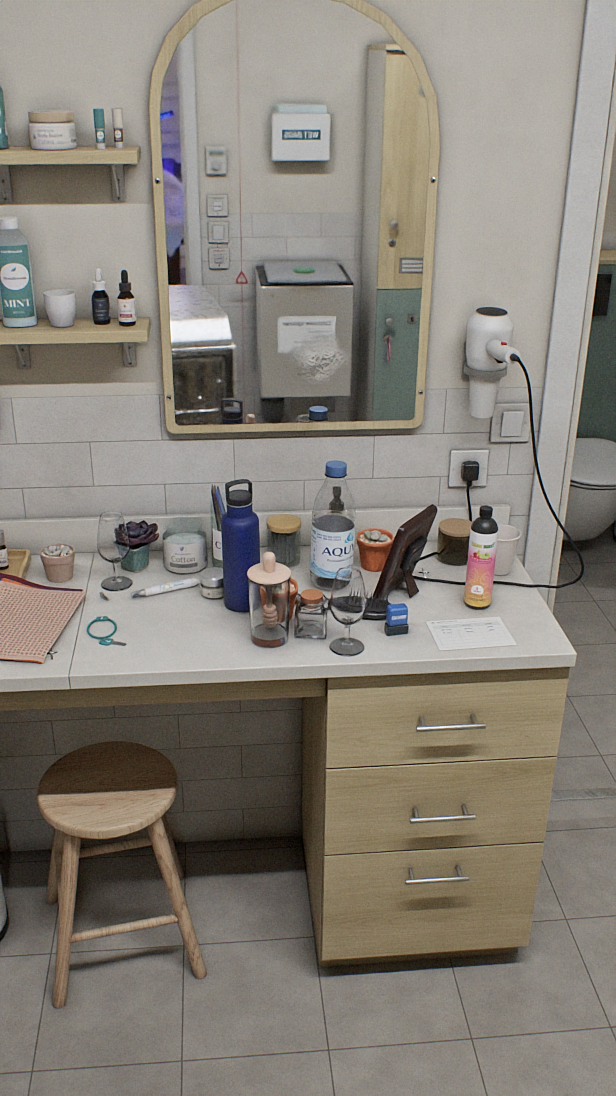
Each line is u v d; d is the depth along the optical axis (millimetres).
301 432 2159
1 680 1781
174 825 2599
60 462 2138
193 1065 2047
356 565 2177
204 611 1995
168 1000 2188
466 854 2089
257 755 2525
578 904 2445
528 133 1932
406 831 2046
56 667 1812
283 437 2160
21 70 1804
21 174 1881
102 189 1906
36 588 2048
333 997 2199
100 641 1888
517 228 2010
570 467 2254
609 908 2433
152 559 2194
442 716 1927
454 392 2151
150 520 2199
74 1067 2040
